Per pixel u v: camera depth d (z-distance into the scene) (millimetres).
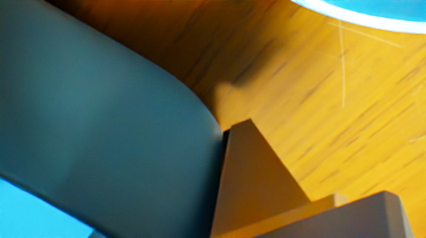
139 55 175
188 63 184
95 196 144
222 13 173
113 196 146
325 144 188
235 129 170
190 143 162
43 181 142
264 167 153
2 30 157
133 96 161
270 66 178
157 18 179
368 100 177
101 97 157
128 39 185
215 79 185
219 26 175
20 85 151
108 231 142
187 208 155
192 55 183
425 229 196
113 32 185
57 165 144
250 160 157
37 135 146
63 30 165
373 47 168
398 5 101
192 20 176
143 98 162
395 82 172
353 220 107
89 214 142
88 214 142
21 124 146
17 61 154
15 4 164
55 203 141
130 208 146
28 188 140
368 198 109
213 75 184
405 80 171
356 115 180
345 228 107
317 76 177
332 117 183
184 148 161
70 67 159
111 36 185
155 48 184
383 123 180
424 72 169
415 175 187
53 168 144
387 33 165
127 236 143
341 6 101
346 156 189
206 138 167
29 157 143
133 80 164
